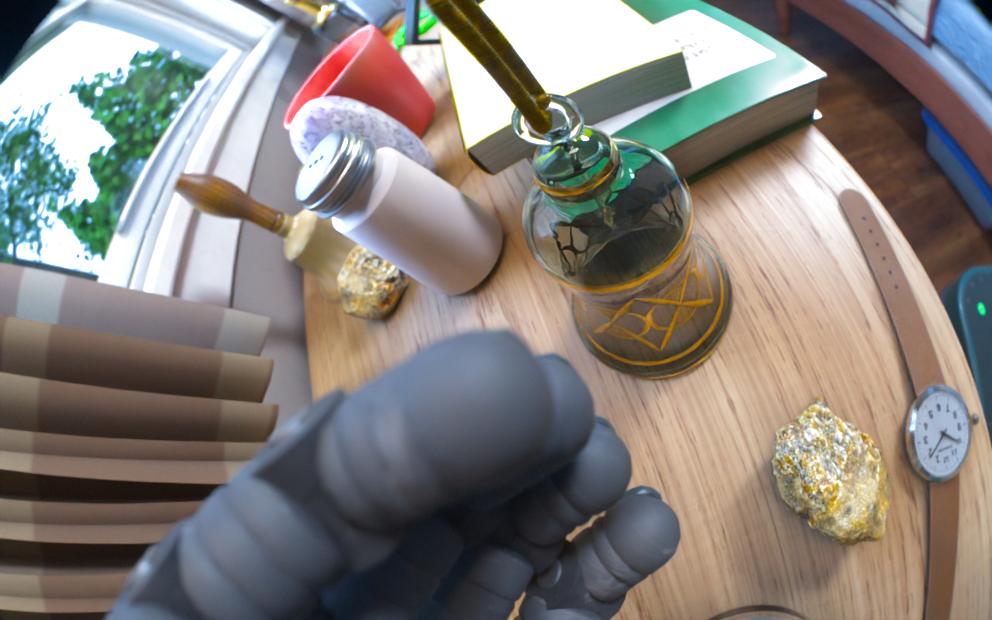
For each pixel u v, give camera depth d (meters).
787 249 0.131
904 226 0.522
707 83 0.117
